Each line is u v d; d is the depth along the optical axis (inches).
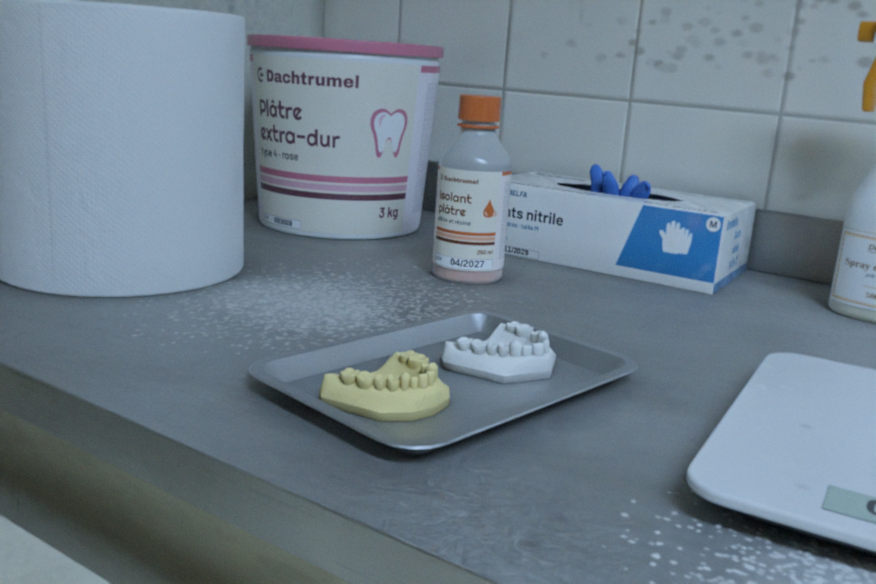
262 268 28.12
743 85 31.89
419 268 29.55
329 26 42.36
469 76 38.43
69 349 19.71
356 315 23.77
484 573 12.17
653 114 34.03
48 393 17.75
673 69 33.25
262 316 23.11
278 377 18.40
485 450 16.04
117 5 21.83
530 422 17.44
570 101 35.92
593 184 32.72
